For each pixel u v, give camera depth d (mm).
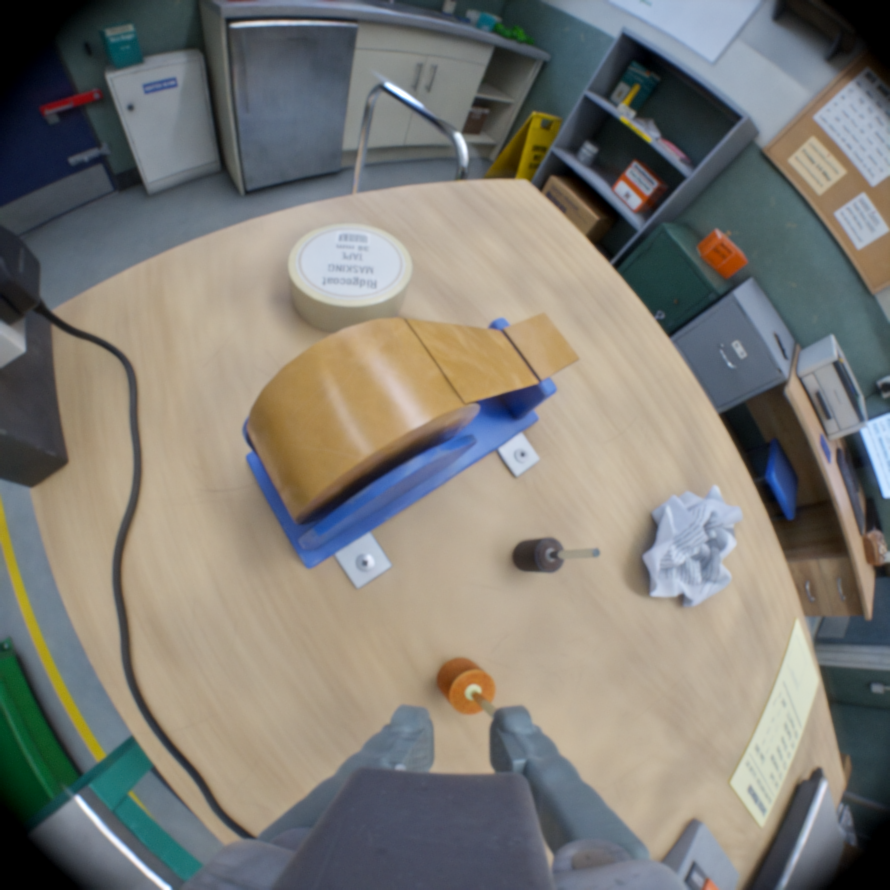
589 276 407
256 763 148
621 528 292
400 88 1194
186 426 206
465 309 316
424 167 1778
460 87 1328
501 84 1565
